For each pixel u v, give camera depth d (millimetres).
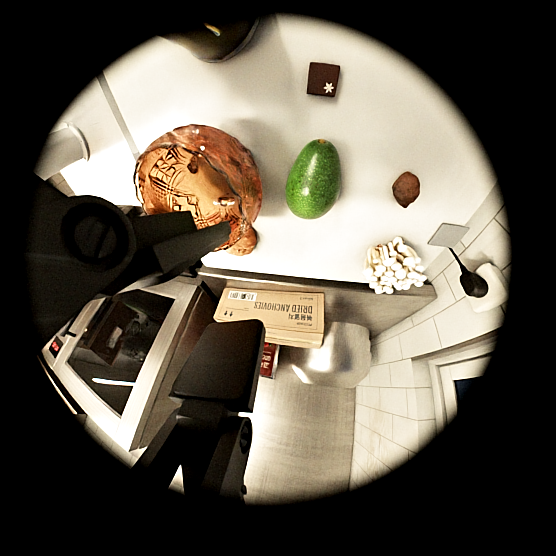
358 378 504
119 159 298
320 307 413
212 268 522
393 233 238
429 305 372
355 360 509
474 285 193
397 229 230
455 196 156
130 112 161
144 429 290
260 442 629
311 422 669
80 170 333
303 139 169
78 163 313
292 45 95
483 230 212
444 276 328
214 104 152
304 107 141
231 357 54
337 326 591
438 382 312
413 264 211
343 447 554
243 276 485
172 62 114
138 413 293
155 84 133
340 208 231
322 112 141
